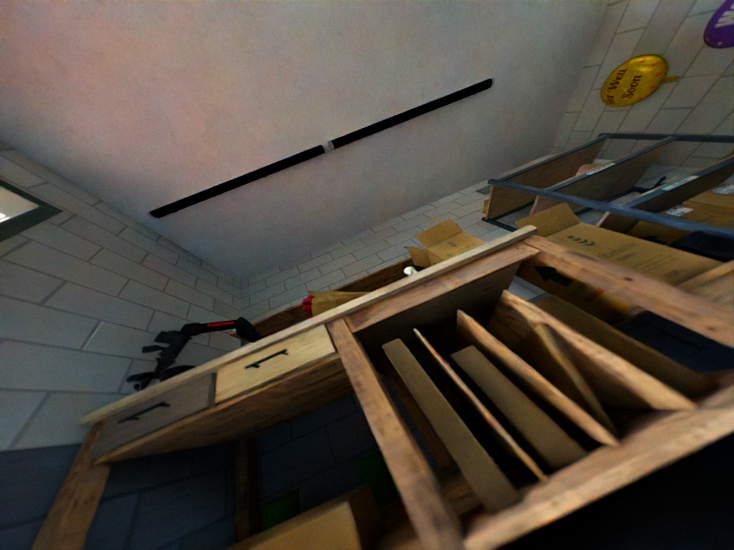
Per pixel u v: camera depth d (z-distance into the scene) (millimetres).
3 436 607
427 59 1510
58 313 885
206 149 1463
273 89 1356
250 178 1640
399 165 2041
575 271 699
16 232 932
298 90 1400
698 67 1494
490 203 1814
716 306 500
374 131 1696
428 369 1216
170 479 851
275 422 1065
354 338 712
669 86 1634
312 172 1815
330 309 793
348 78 1441
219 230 1913
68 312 917
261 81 1311
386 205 2342
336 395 1083
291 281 2181
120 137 1284
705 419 395
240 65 1235
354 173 1948
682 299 529
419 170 2157
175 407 692
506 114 2027
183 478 888
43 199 1135
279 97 1393
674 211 1099
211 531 855
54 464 648
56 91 1089
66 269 1014
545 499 377
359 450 1037
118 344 998
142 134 1306
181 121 1322
